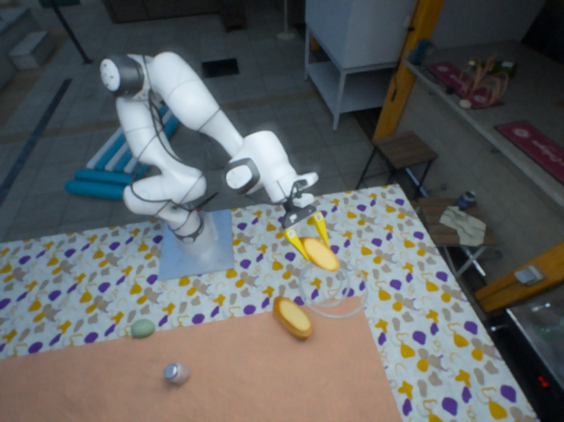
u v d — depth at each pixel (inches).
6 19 171.36
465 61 77.71
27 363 34.02
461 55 80.11
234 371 32.66
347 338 34.46
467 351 33.11
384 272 39.81
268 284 39.32
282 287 38.97
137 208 30.93
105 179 97.73
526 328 37.85
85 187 94.98
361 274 39.36
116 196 93.65
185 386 31.89
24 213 95.71
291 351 33.78
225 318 36.58
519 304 65.28
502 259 67.62
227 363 33.21
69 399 31.52
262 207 48.22
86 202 97.87
